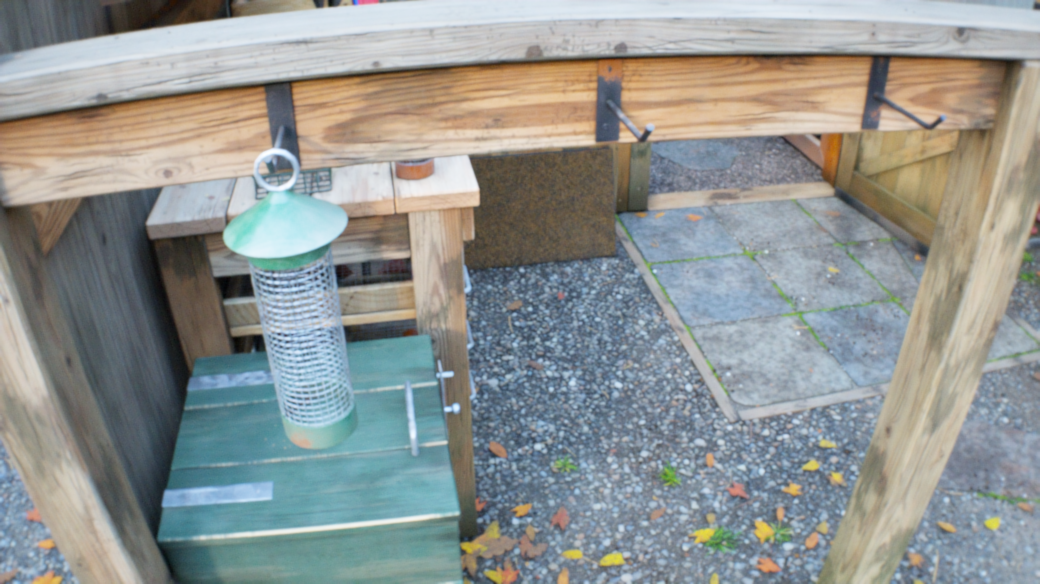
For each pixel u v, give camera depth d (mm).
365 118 650
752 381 2201
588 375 2261
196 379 1248
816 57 691
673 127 704
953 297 874
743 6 652
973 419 2011
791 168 3511
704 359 2296
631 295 2611
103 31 1146
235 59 579
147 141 623
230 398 1210
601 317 2506
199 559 996
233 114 626
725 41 642
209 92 613
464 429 1568
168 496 1022
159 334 1364
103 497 791
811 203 3186
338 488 1049
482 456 1979
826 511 1776
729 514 1789
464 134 674
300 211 587
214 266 1288
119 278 1175
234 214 1239
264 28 600
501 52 616
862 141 3032
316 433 676
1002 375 2183
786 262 2771
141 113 609
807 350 2320
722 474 1904
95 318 1053
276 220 579
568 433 2048
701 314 2497
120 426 1102
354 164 671
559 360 2322
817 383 2184
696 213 3103
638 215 3090
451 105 658
